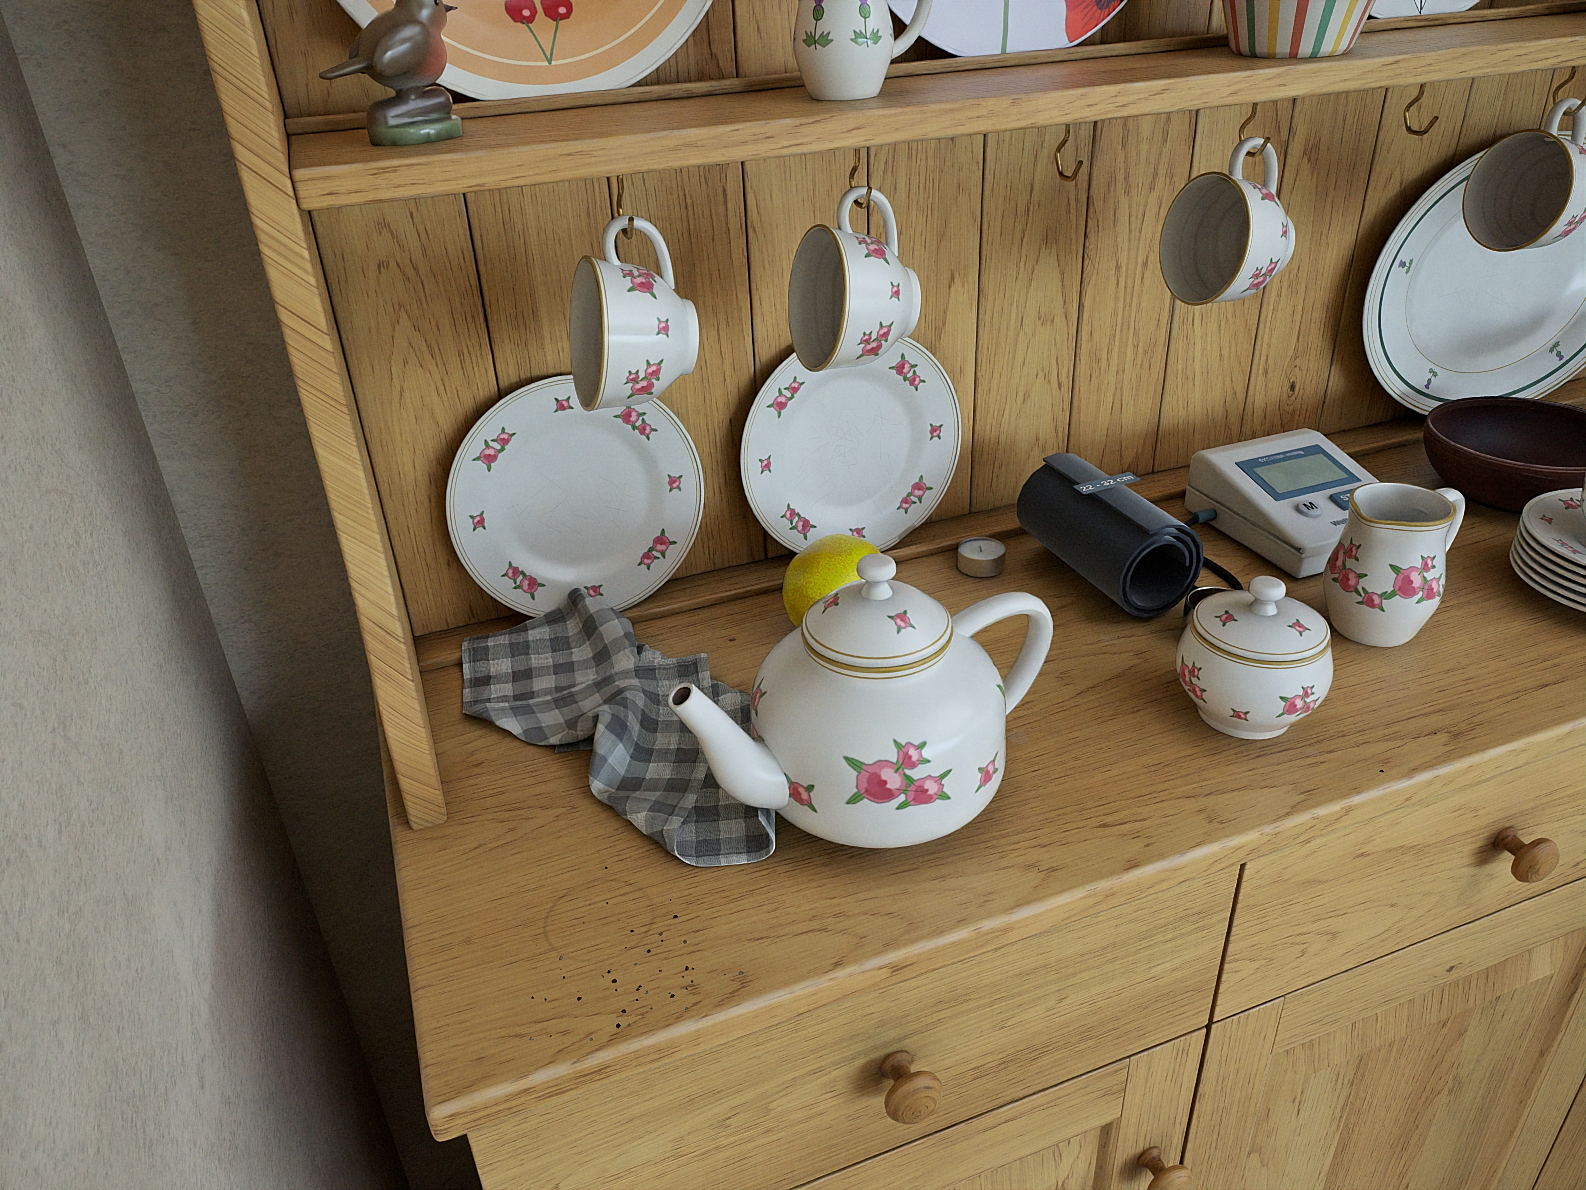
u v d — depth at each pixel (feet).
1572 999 3.149
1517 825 2.584
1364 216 3.348
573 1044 1.810
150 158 2.313
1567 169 2.919
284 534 2.757
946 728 1.989
